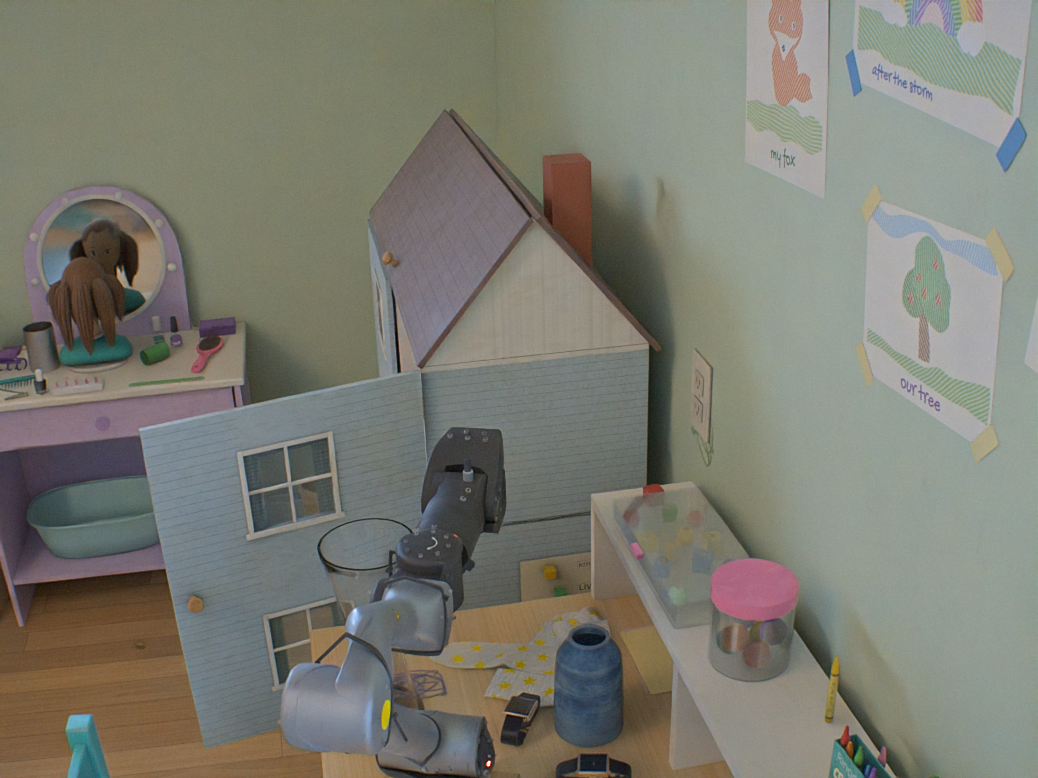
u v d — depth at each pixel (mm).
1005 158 850
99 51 2671
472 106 2931
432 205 1986
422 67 2864
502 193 1717
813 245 1215
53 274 2815
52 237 2778
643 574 1429
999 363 895
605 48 1905
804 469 1304
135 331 2923
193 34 2707
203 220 2896
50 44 2637
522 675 1504
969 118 892
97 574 2818
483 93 2924
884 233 1058
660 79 1646
